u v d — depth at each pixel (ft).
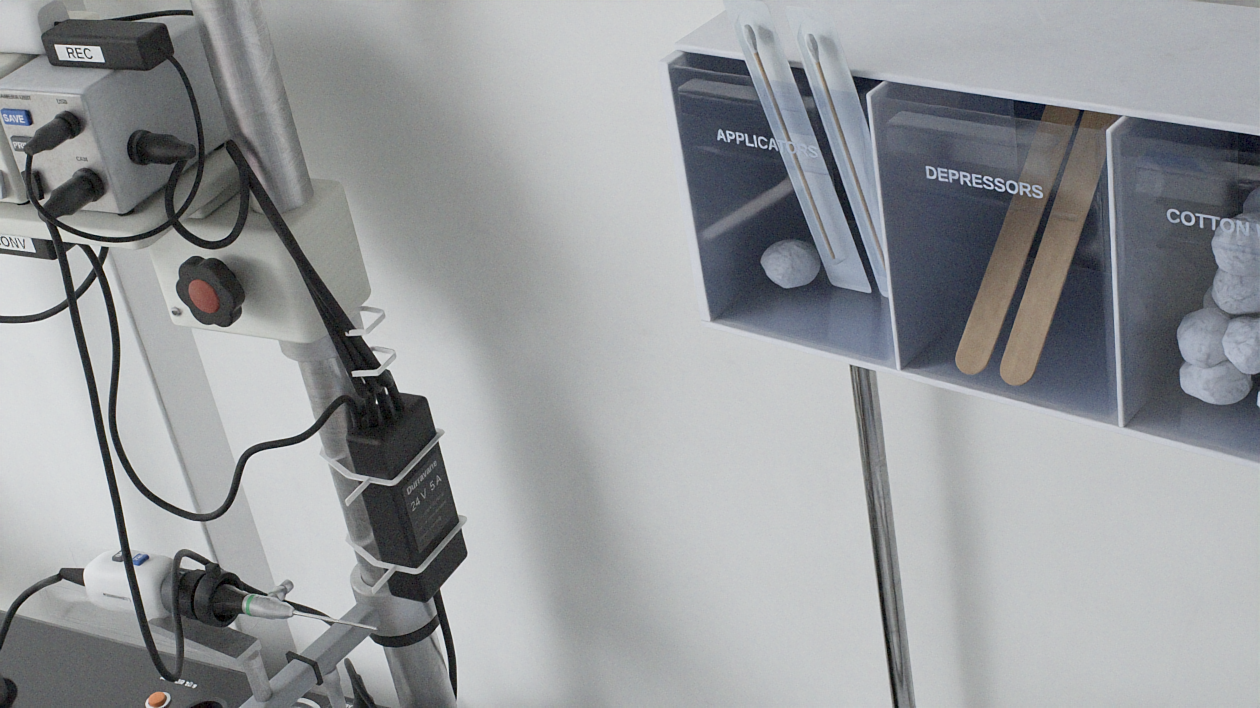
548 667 5.272
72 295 4.106
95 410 4.187
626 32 3.841
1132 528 3.626
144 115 4.199
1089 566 3.749
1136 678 3.819
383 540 4.656
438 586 4.744
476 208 4.449
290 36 4.585
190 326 4.524
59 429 6.352
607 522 4.740
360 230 4.803
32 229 4.292
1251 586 3.509
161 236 4.188
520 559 5.087
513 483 4.926
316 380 4.521
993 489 3.814
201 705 5.770
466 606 5.396
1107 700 3.904
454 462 5.059
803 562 4.319
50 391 6.248
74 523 6.666
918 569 4.079
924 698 4.282
